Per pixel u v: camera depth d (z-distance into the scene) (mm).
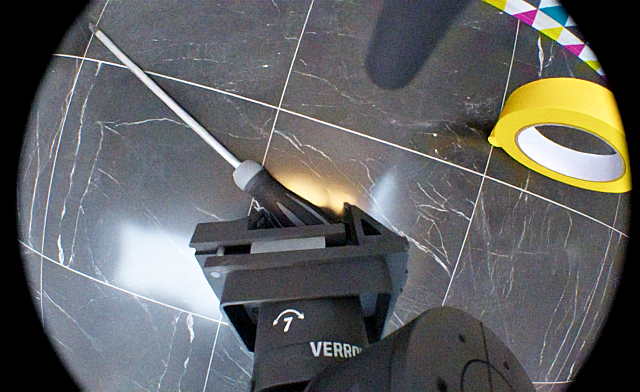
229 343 224
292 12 209
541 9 194
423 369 52
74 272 212
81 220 210
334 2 210
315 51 212
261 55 210
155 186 212
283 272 131
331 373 80
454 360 58
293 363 102
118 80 204
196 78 208
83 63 201
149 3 201
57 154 205
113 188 210
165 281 218
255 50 210
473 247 231
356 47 214
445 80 220
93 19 198
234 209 217
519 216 232
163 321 220
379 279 126
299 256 134
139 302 217
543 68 224
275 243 145
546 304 240
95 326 216
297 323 114
